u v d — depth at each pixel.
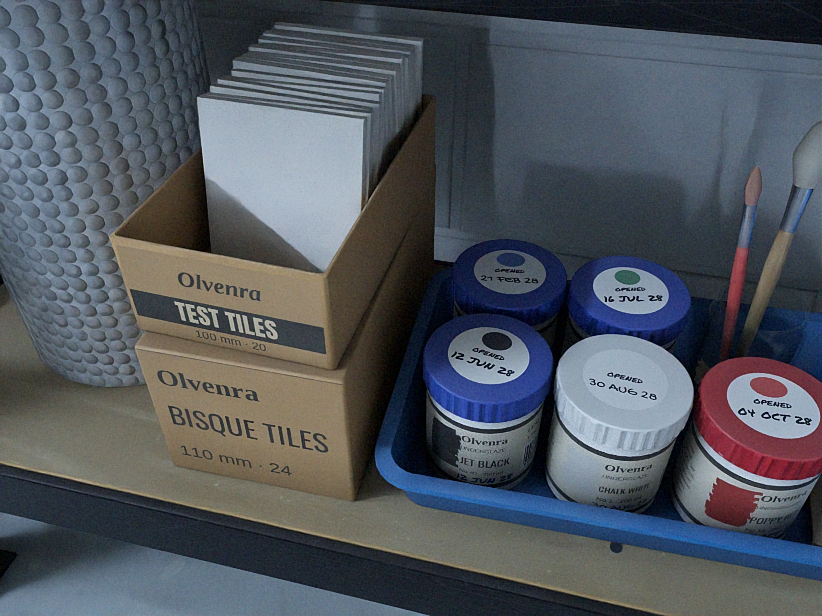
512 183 0.786
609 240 0.801
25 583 0.652
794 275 0.773
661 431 0.408
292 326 0.397
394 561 0.448
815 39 0.209
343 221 0.444
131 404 0.540
